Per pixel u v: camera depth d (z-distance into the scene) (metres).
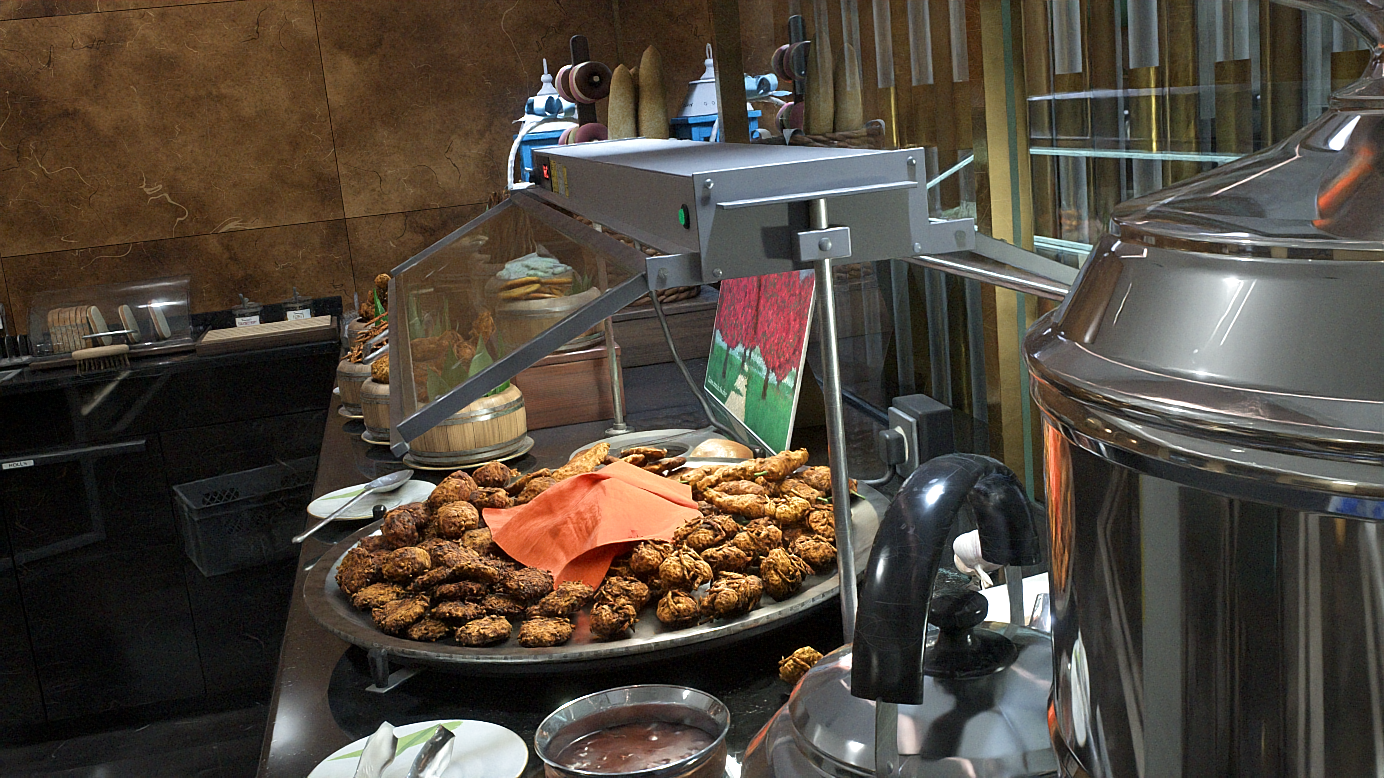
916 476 0.640
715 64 2.719
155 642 3.513
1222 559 0.259
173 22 3.648
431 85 3.819
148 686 3.529
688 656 1.211
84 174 3.669
